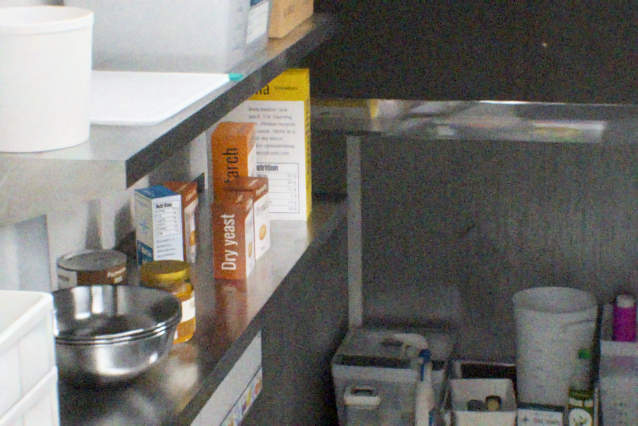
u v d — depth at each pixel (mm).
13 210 1794
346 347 4569
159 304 2171
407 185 4657
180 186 2648
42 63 1769
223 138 2733
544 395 4457
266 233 2706
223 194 2587
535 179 4572
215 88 2133
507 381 4625
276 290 2503
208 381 2125
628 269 4584
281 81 2837
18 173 1781
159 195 2468
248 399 3585
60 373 2034
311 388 4277
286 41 2583
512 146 4561
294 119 2852
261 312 2409
